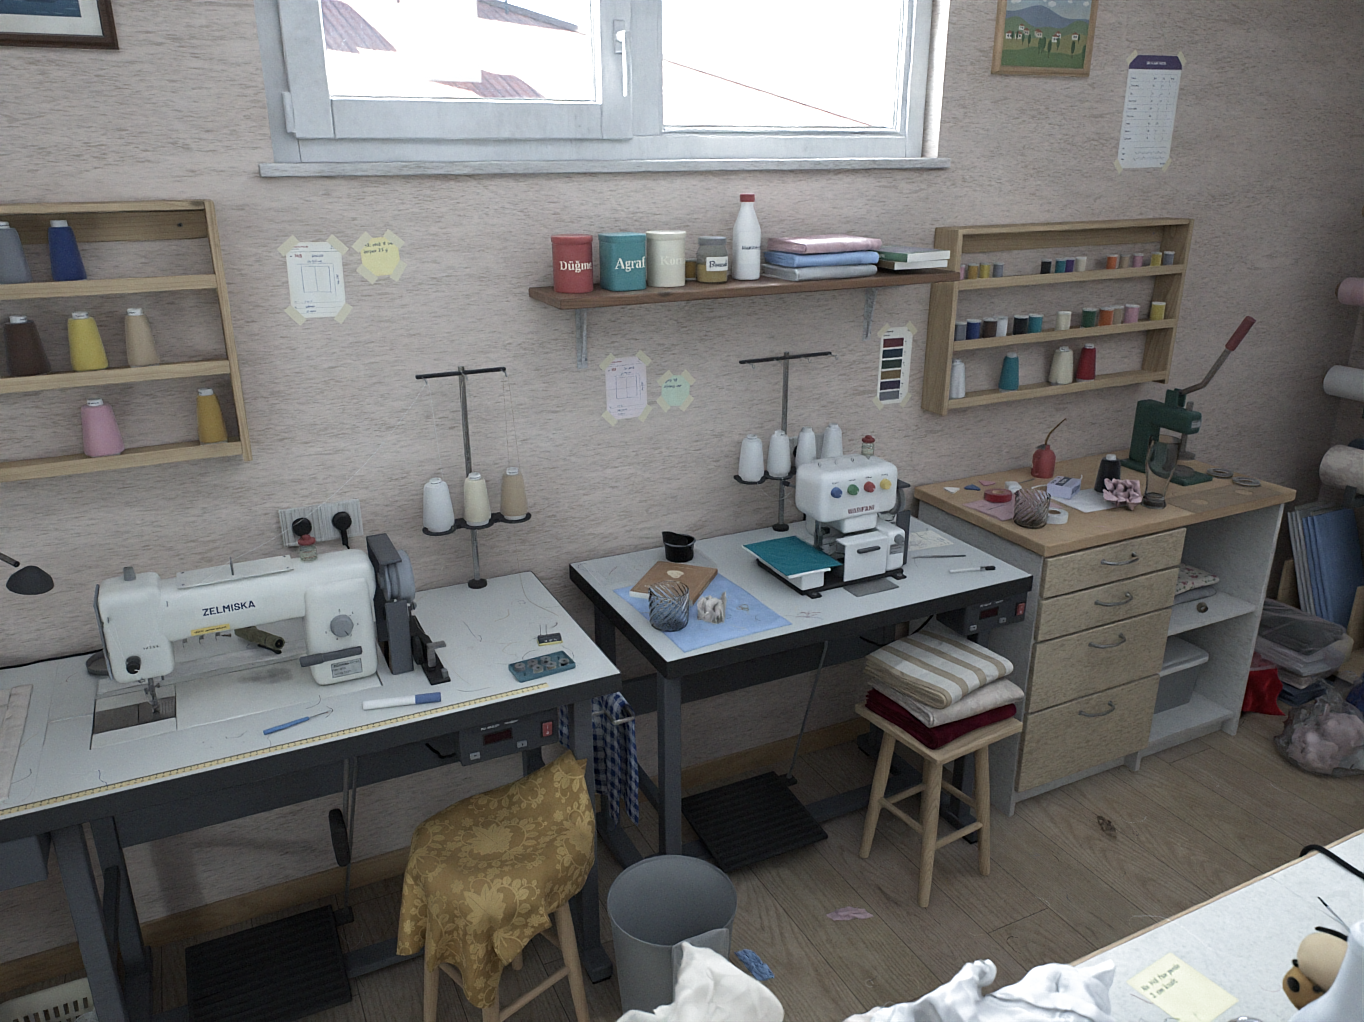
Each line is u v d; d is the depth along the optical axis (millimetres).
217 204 1910
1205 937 1099
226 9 1823
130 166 1831
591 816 1999
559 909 1970
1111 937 2317
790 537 2433
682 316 2412
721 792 2664
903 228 2617
